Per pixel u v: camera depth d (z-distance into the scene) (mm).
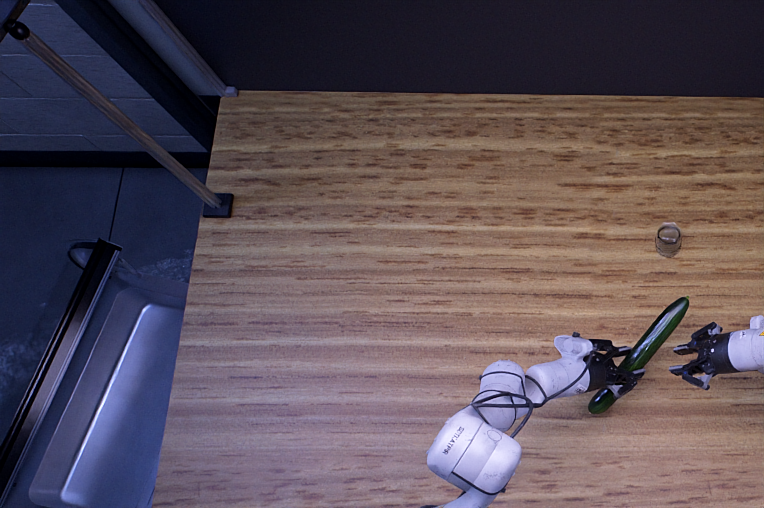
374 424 1559
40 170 2688
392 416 1564
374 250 1659
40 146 2574
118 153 2611
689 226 1698
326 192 1692
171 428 1543
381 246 1662
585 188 1715
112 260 2014
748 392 1601
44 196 2663
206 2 1485
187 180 1545
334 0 1482
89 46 2096
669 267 1670
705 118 1772
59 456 2261
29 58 2142
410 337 1610
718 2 1493
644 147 1747
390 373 1588
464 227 1680
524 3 1493
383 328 1613
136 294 2395
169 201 2673
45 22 2005
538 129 1751
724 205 1714
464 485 929
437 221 1682
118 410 2362
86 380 2300
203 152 2616
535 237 1679
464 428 920
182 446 1535
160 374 2397
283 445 1541
